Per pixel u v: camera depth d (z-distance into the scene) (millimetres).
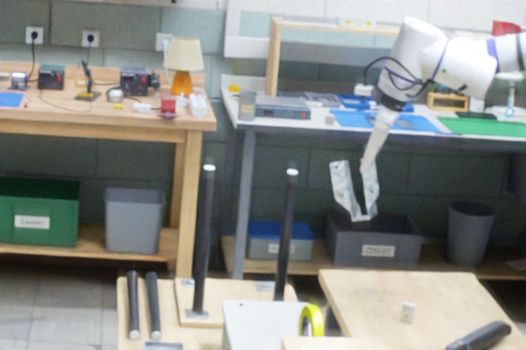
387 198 5164
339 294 2580
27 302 4556
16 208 4595
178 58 4639
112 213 4595
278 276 2699
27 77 4583
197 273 2680
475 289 2666
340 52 4909
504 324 2323
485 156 5154
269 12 4896
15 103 4294
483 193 5199
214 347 2576
